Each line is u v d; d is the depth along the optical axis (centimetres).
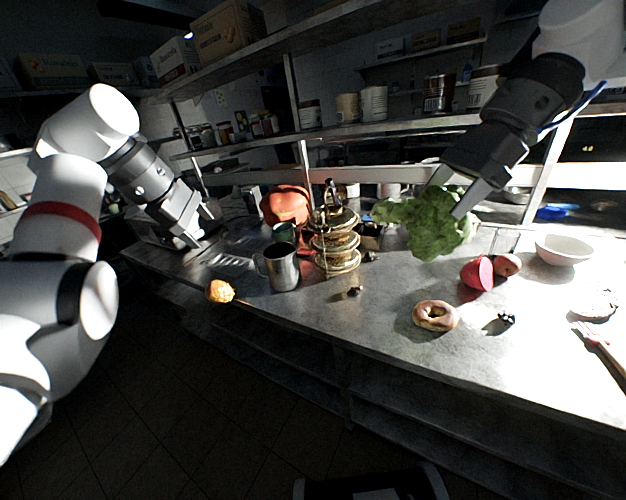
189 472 98.1
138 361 159.8
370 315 57.2
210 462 100.8
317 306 63.2
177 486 93.8
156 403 130.1
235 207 157.0
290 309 63.9
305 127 92.4
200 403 127.1
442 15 232.0
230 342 137.7
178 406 127.0
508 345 43.4
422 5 59.4
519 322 47.1
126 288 253.3
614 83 22.2
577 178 63.7
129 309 217.3
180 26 250.5
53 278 16.6
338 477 89.7
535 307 49.4
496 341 44.7
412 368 45.6
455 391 66.3
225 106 507.3
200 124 323.7
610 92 49.4
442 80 64.4
